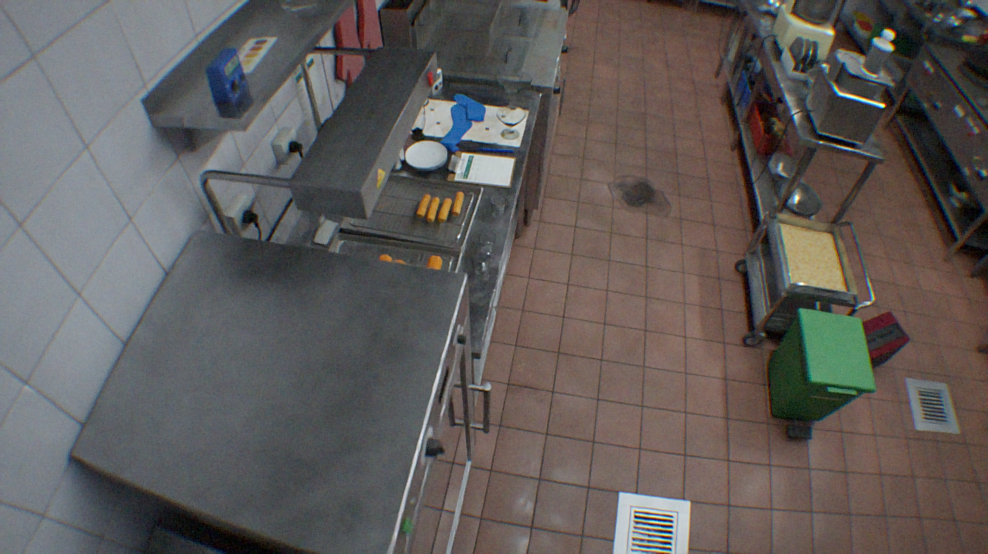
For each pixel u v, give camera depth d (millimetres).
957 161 2671
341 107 1221
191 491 803
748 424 2178
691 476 2044
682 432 2165
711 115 3581
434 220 1667
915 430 2109
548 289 2624
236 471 832
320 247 1623
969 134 2545
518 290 2618
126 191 940
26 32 626
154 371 942
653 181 3123
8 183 652
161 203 1058
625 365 2366
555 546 1883
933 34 3025
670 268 2714
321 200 1086
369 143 1135
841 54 1903
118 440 847
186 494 799
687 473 2052
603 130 3421
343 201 1075
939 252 2828
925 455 2027
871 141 2093
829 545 1821
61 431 817
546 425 2191
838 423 2160
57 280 787
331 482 830
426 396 931
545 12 2600
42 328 761
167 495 794
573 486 2030
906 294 2618
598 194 3043
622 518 1946
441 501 1839
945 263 2771
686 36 4338
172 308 1035
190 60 1043
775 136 2975
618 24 4413
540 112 2261
